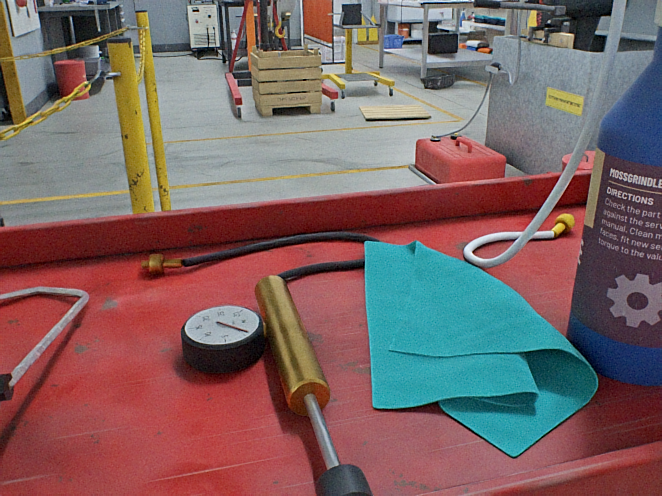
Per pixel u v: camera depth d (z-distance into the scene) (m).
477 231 0.656
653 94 0.355
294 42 10.971
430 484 0.329
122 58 1.253
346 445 0.358
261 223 0.636
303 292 0.534
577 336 0.430
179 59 9.497
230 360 0.422
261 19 6.121
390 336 0.463
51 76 6.611
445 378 0.404
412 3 6.814
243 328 0.437
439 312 0.492
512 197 0.700
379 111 5.350
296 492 0.325
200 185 3.605
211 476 0.337
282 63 5.262
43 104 6.057
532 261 0.585
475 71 7.796
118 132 4.922
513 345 0.420
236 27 10.629
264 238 0.646
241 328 0.435
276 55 5.692
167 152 4.317
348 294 0.529
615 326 0.399
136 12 2.524
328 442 0.335
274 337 0.426
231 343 0.420
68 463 0.347
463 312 0.482
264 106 5.366
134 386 0.413
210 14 9.445
